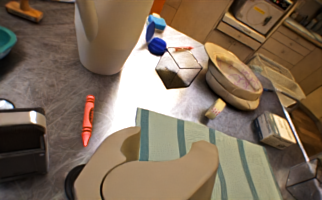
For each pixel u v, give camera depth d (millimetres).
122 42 335
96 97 359
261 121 517
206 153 149
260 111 603
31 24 407
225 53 604
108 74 407
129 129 183
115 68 399
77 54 410
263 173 421
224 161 393
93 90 367
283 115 656
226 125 480
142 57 508
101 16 290
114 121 343
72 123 306
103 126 327
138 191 99
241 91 507
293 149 545
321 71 2563
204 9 2197
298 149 557
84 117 312
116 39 325
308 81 2701
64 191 244
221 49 603
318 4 2537
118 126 340
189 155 139
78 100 338
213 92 552
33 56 356
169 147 354
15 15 402
